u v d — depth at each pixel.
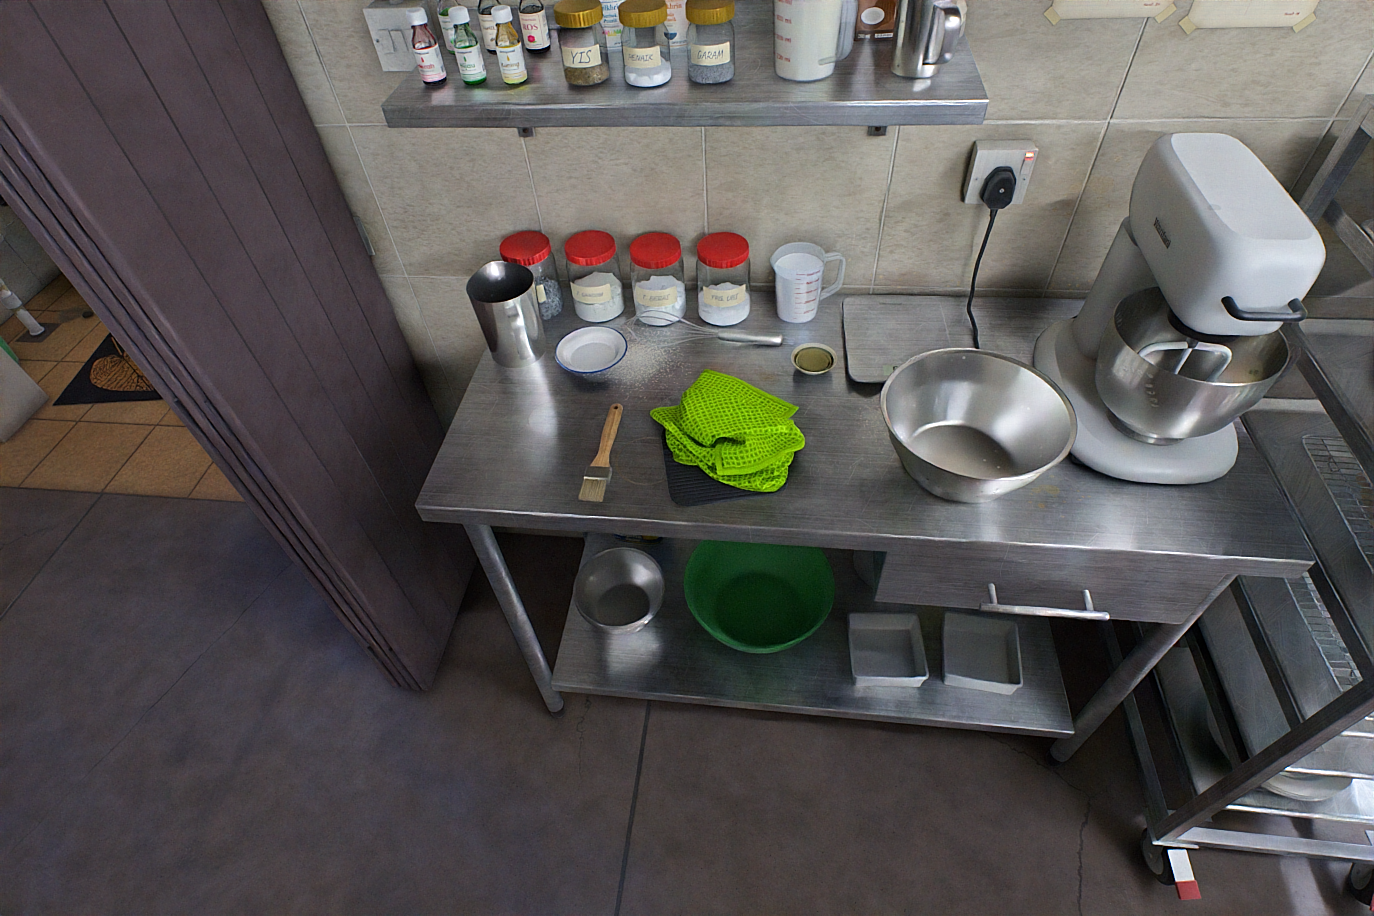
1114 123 1.088
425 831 1.581
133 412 2.545
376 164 1.286
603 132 1.193
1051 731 1.450
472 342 1.570
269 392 1.151
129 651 1.918
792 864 1.496
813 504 1.036
